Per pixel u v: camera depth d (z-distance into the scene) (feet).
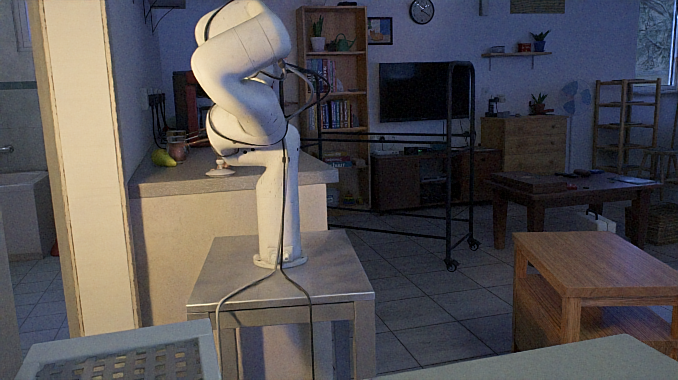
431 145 16.781
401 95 16.402
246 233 5.229
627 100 18.966
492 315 8.897
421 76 16.468
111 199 4.483
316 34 15.211
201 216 5.090
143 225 4.966
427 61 16.804
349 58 16.083
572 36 17.980
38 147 14.338
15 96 14.001
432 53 16.803
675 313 5.280
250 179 5.152
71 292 6.721
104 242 4.525
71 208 4.415
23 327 9.035
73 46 4.223
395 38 16.415
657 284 5.180
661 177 16.538
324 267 3.916
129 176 5.270
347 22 15.890
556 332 5.578
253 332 5.415
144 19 9.419
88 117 4.335
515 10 17.221
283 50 3.052
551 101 18.182
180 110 8.154
